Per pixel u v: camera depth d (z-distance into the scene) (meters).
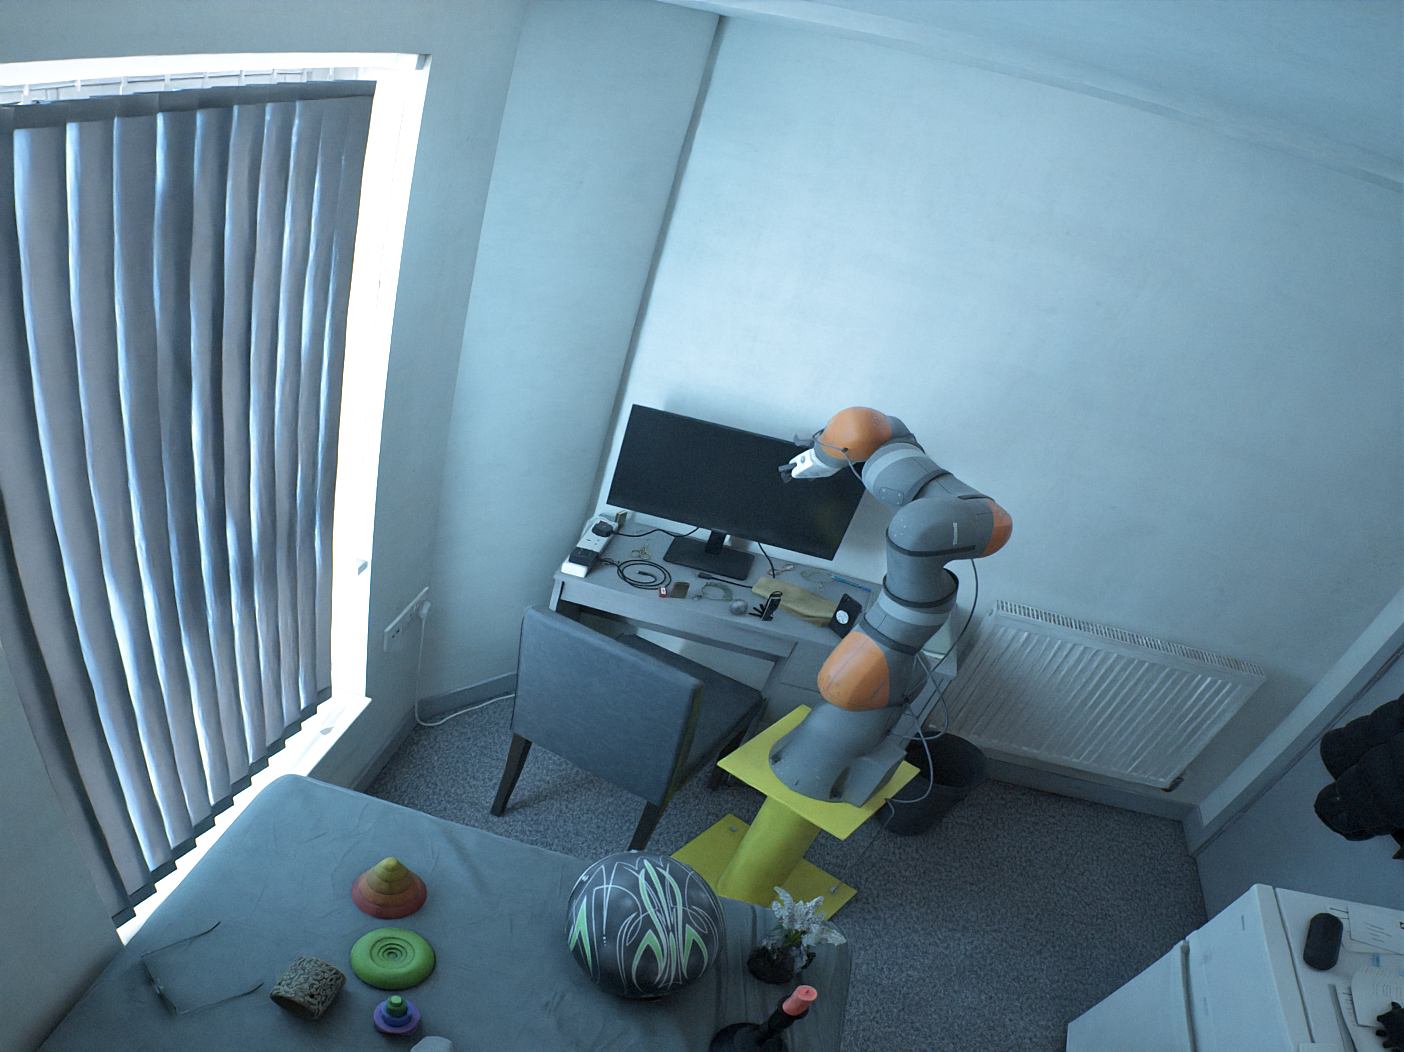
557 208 1.982
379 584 2.150
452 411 2.181
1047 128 1.924
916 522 1.633
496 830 2.515
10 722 1.042
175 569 1.432
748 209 2.188
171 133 1.018
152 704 1.474
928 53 1.750
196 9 0.871
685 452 2.446
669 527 2.770
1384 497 2.214
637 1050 1.411
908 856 2.686
